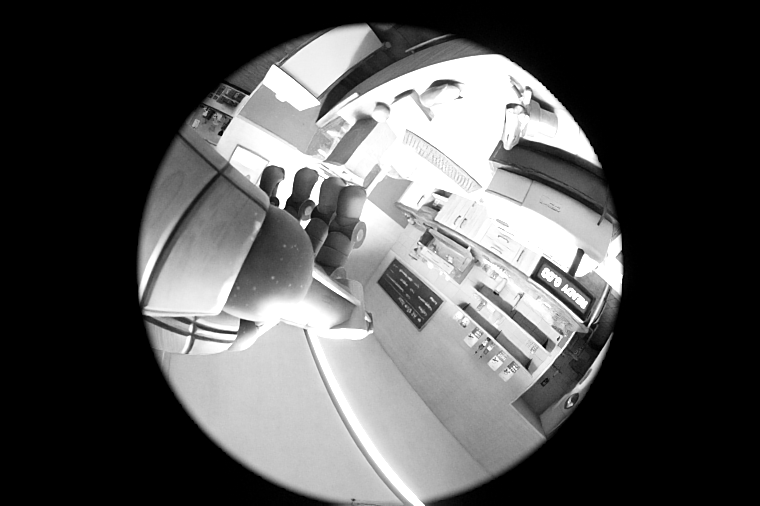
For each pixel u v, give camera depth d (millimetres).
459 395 1750
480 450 1152
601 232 142
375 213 2708
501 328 1727
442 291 2435
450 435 1512
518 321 1605
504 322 1725
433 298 2484
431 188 2414
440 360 2121
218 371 830
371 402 1611
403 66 470
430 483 720
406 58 565
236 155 1176
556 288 218
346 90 1348
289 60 390
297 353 1656
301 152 1602
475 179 624
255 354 1266
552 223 235
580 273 236
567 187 196
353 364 2055
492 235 1626
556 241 260
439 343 2221
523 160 278
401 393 1996
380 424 1360
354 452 918
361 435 660
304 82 564
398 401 1823
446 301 2348
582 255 188
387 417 1496
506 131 237
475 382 1694
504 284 1775
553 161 219
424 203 2429
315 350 1097
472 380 1730
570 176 188
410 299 2740
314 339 1183
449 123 410
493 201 362
